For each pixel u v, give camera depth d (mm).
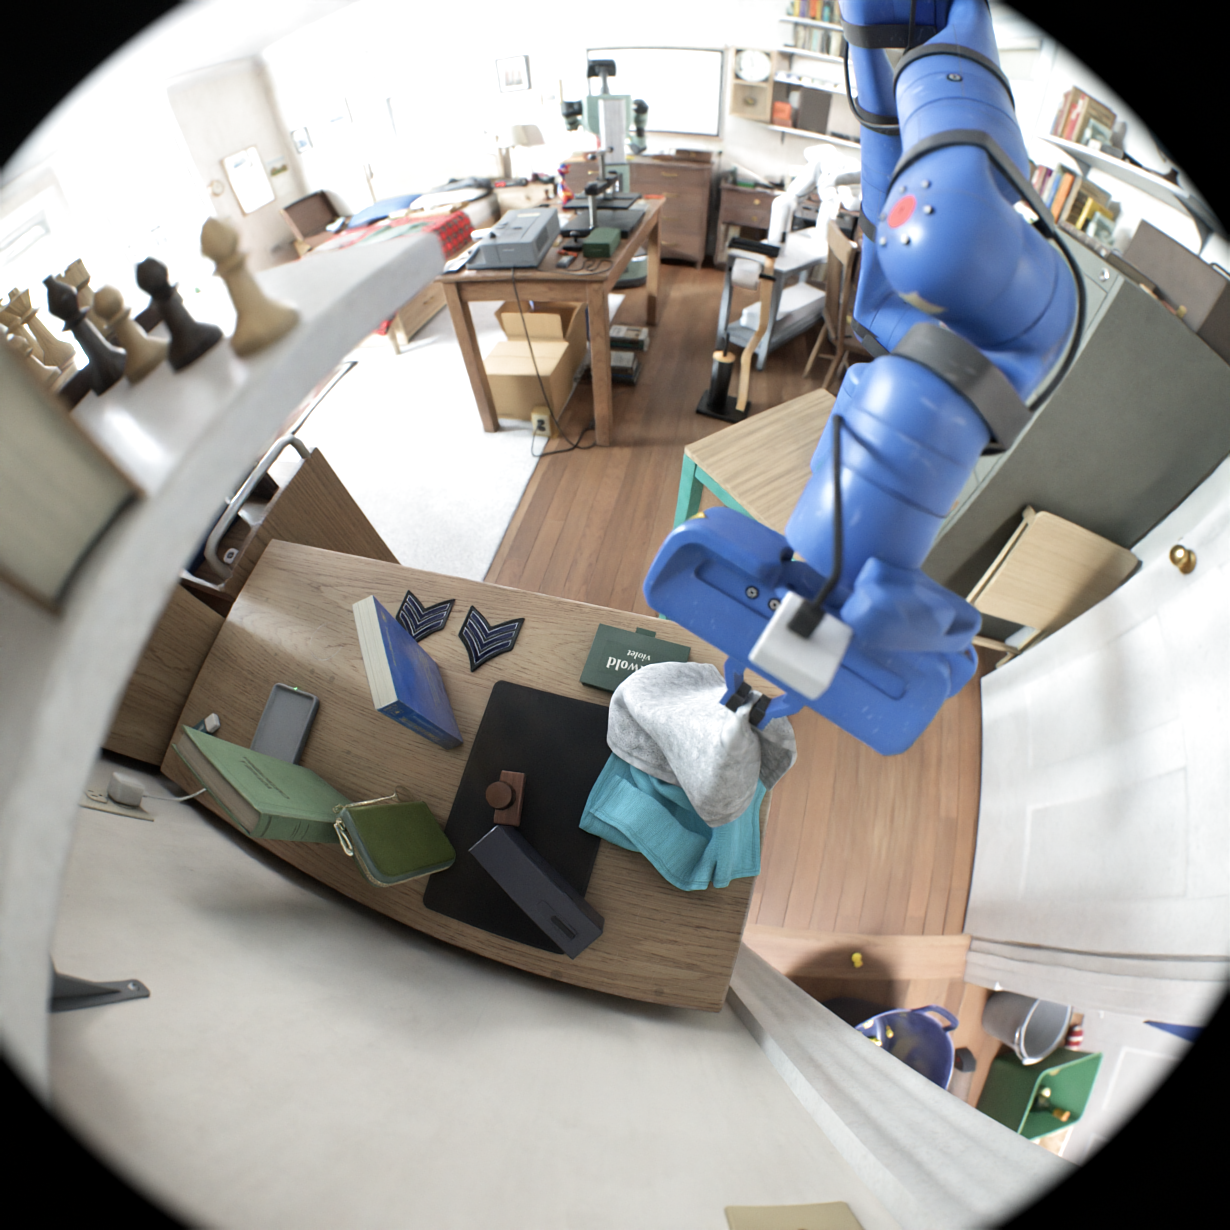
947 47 66
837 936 1008
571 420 2011
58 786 53
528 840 447
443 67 1843
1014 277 99
